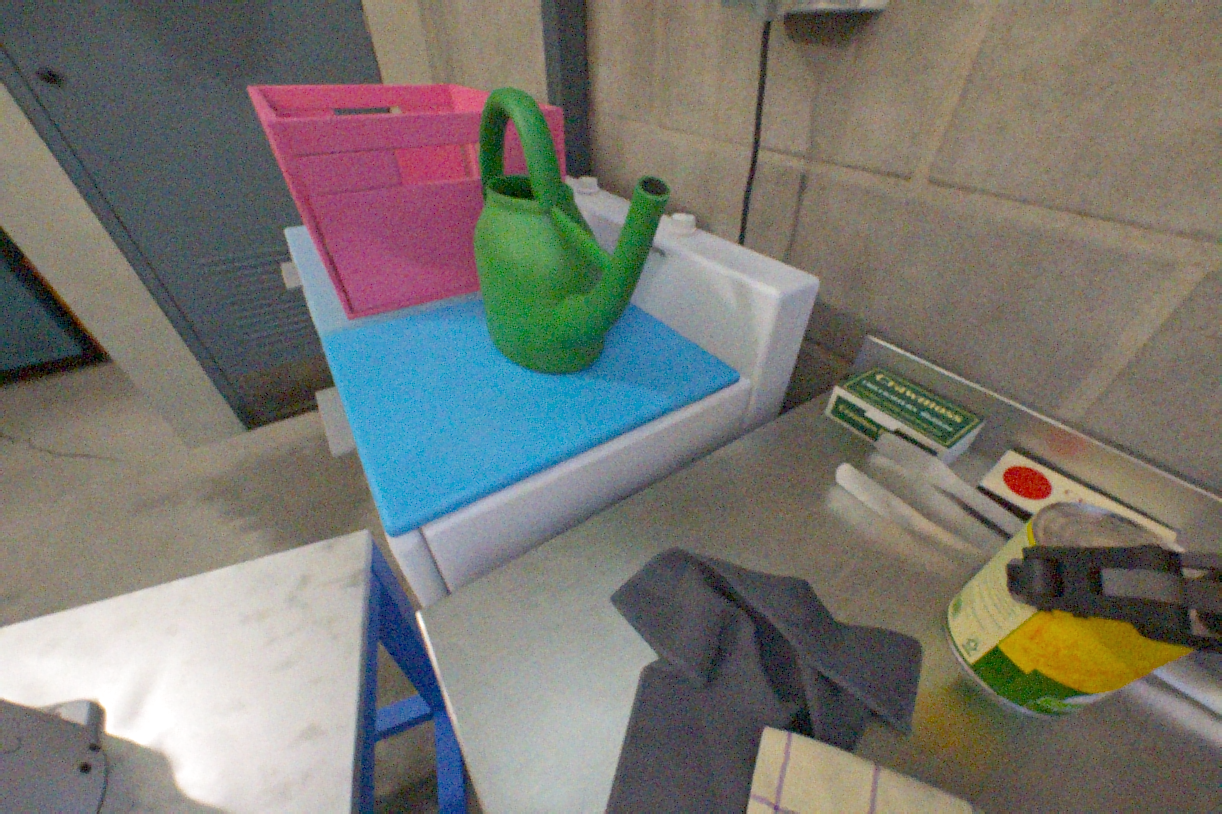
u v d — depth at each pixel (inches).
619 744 9.51
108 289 46.82
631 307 22.39
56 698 14.70
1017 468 15.03
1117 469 13.79
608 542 13.38
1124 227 12.56
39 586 44.03
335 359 18.08
